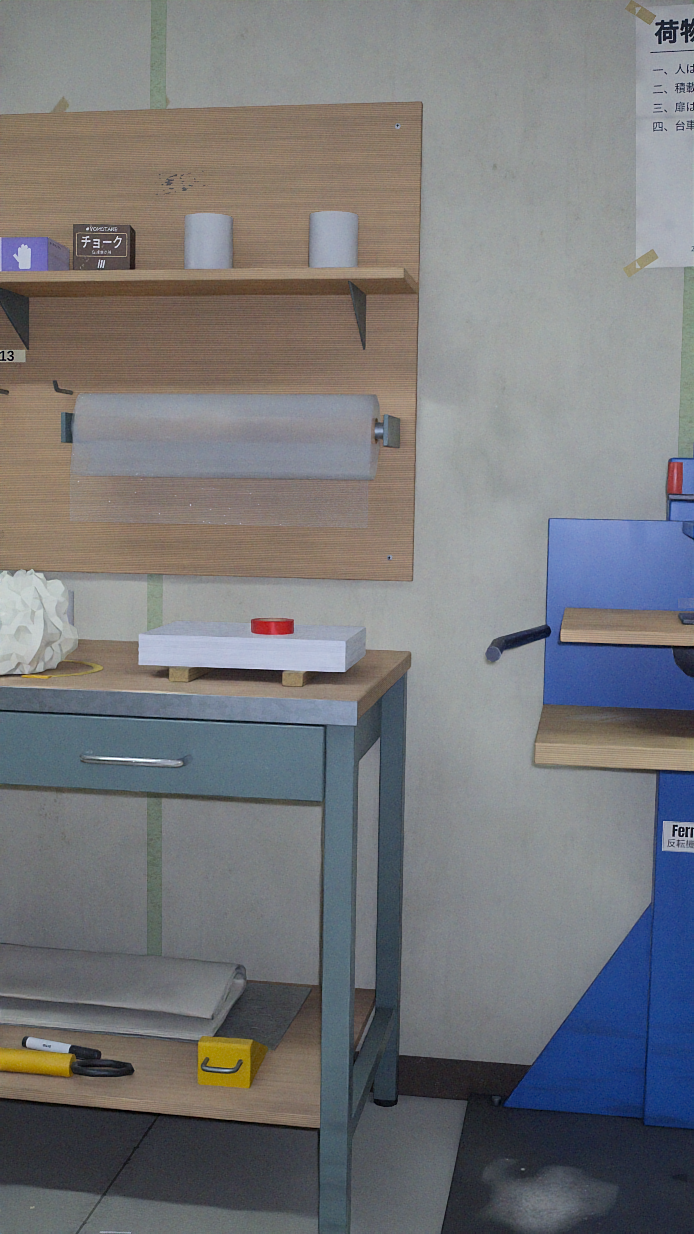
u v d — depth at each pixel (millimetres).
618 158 2306
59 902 2590
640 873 2409
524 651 2407
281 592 2467
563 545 2259
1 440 2509
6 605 2029
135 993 2312
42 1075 2093
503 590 2403
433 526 2412
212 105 2407
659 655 2250
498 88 2327
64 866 2581
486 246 2354
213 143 2397
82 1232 2027
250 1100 2023
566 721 2117
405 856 2474
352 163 2362
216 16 2392
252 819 2514
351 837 1898
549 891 2438
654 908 2321
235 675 2083
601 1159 2238
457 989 2481
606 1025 2382
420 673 2440
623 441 2347
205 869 2537
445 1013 2489
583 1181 2165
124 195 2431
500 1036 2476
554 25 2303
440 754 2447
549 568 2266
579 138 2313
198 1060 2070
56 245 2364
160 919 2558
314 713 1876
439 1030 2493
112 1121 2388
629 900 2417
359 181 2363
